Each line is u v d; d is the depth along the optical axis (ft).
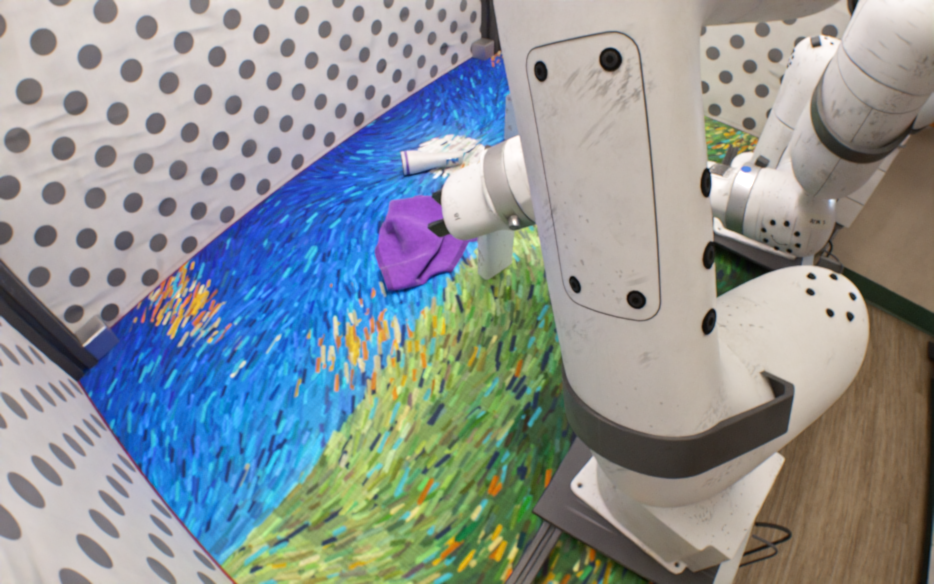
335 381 1.677
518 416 1.588
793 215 1.295
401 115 2.827
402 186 2.377
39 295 1.476
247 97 1.982
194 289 1.960
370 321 1.849
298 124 2.323
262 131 2.147
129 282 1.835
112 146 1.531
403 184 2.387
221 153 1.999
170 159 1.782
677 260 0.408
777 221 1.342
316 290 1.951
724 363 0.553
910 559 3.225
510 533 1.333
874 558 3.295
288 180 2.439
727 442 0.491
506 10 0.437
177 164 1.823
